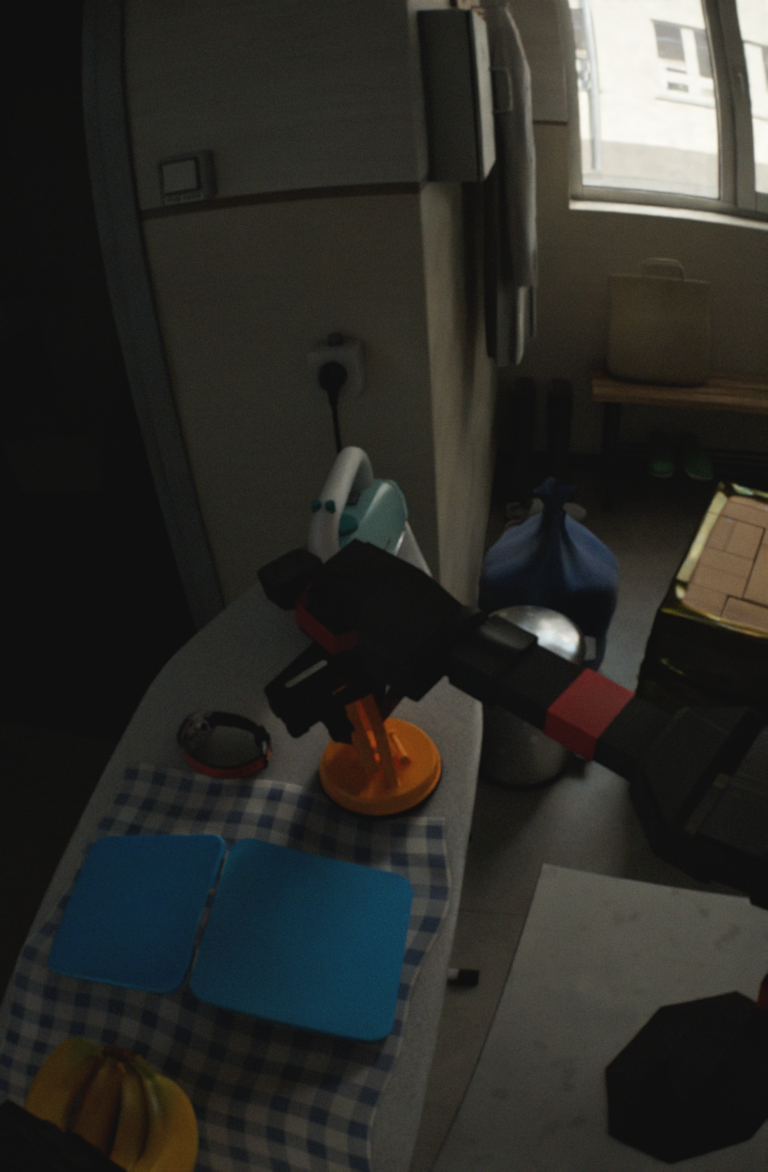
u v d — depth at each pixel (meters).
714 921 0.711
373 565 0.511
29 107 2.177
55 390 2.910
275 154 0.917
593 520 2.583
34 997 0.531
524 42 1.889
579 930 0.728
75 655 2.221
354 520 0.924
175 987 0.506
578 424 2.744
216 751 0.761
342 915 0.580
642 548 2.439
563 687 0.431
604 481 2.778
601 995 0.664
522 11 1.804
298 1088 0.479
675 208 2.325
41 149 2.313
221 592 1.437
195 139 0.911
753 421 2.583
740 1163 0.454
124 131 0.897
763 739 0.383
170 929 0.552
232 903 0.568
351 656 0.574
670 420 2.657
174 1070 0.488
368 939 0.568
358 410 1.152
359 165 0.913
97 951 0.553
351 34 0.784
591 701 0.420
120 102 0.864
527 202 1.372
